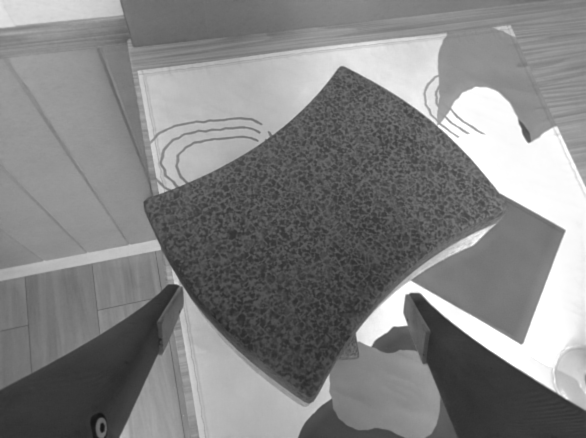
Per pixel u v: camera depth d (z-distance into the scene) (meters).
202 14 0.581
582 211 0.605
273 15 0.611
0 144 0.770
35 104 0.703
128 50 0.643
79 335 1.344
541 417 0.086
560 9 0.721
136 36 0.588
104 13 0.582
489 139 0.625
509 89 0.657
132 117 0.787
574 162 0.630
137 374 0.103
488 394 0.092
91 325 1.356
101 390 0.090
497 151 0.620
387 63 0.646
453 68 0.657
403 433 0.489
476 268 0.551
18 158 0.819
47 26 0.575
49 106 0.712
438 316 0.126
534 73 0.673
